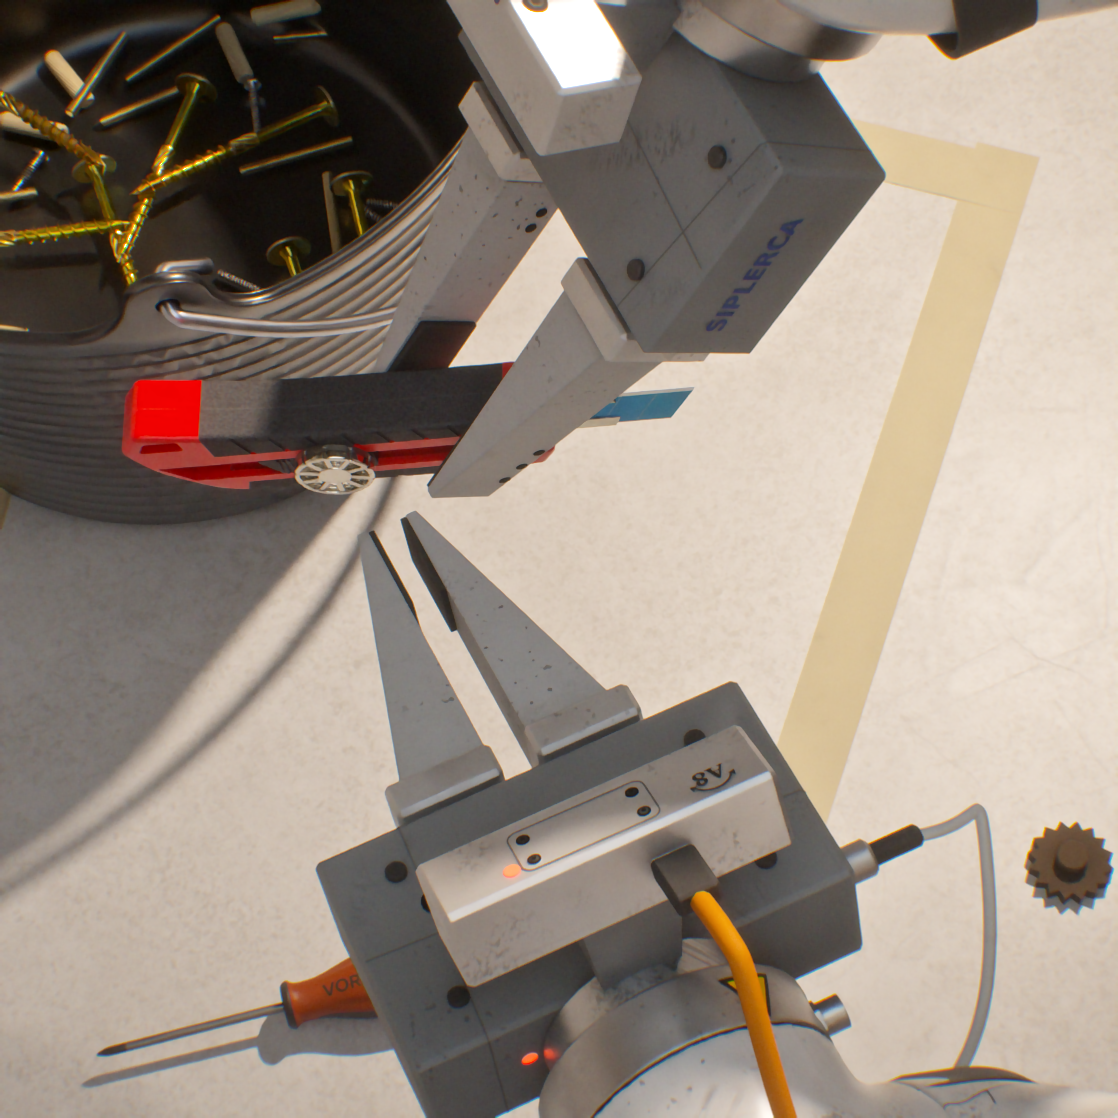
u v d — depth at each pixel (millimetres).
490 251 942
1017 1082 798
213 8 1363
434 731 883
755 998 735
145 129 1345
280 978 1174
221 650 1236
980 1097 793
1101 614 1230
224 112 1348
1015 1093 787
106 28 1364
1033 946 1169
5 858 1199
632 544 1251
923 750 1206
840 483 1260
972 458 1263
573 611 1239
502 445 929
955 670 1221
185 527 1262
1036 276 1301
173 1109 1152
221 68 1358
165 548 1258
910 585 1239
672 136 849
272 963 1176
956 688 1218
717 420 1276
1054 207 1316
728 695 867
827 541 1249
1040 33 1357
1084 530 1247
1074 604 1232
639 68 845
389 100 1346
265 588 1248
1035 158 1328
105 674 1233
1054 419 1270
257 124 1336
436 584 920
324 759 1213
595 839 765
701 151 840
